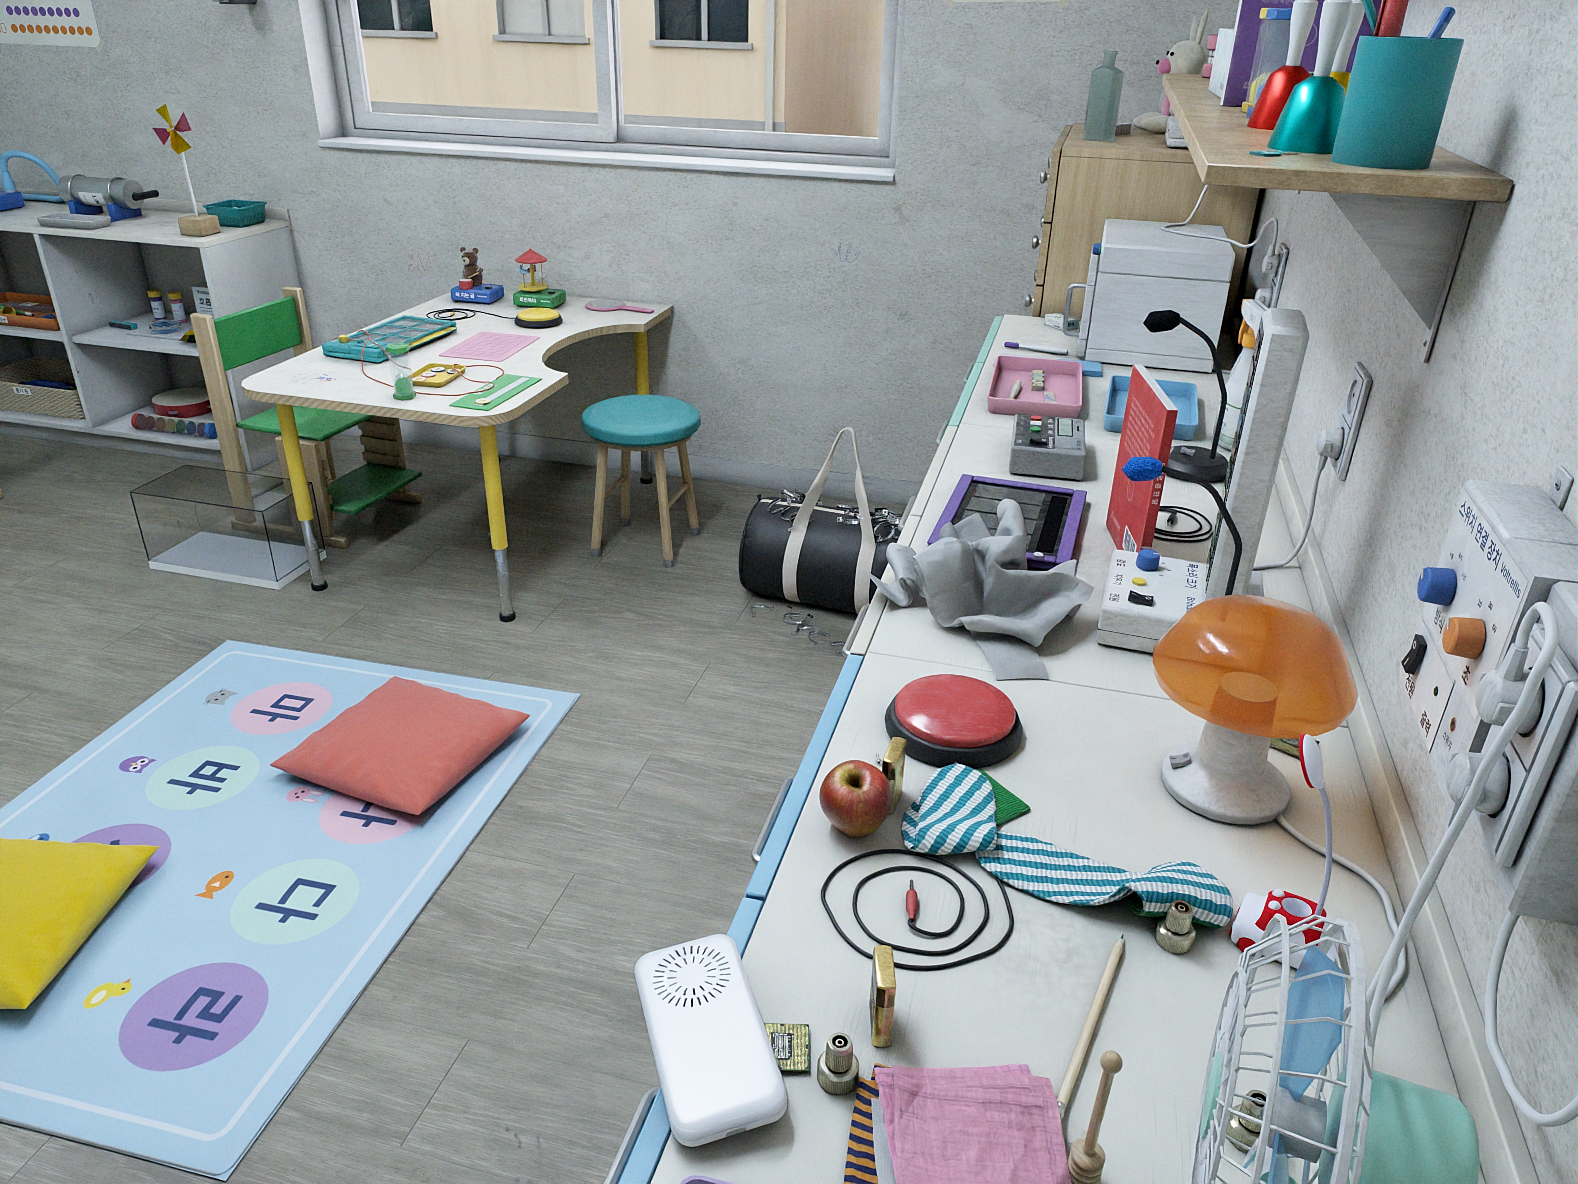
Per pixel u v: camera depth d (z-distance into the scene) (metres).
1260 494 1.143
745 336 3.377
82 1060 1.620
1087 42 2.793
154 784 2.180
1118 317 2.165
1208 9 2.694
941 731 1.037
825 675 2.595
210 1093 1.576
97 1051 1.635
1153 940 0.852
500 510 2.647
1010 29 2.825
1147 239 2.162
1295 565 1.432
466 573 3.009
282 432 2.703
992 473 1.689
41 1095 1.568
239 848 2.025
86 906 1.807
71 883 1.831
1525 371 0.839
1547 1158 0.642
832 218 3.152
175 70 3.481
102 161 3.697
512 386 2.632
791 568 2.792
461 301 3.359
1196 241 2.155
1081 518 1.530
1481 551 0.737
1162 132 2.658
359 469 3.337
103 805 2.122
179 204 3.678
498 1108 1.572
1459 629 0.713
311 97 3.402
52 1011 1.696
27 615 2.760
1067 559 1.392
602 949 1.837
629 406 3.029
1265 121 1.246
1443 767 0.749
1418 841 0.907
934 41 2.883
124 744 2.292
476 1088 1.600
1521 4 0.963
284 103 3.434
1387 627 1.080
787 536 2.793
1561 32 0.866
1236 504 1.155
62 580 2.924
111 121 3.621
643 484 3.581
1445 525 0.961
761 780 2.242
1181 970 0.826
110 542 3.128
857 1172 0.673
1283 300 1.917
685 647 2.693
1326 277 1.595
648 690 2.523
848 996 0.798
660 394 3.539
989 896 0.890
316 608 2.822
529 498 3.463
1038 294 2.524
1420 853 0.894
